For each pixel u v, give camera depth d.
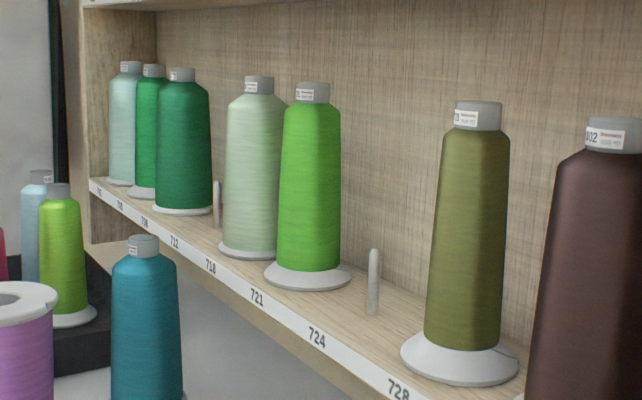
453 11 0.468
